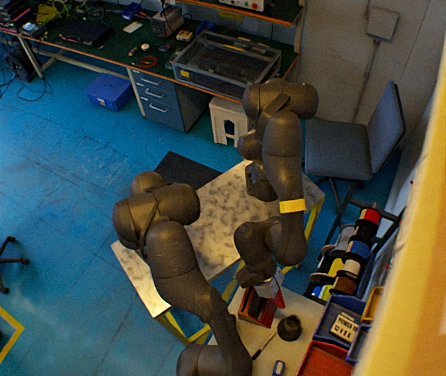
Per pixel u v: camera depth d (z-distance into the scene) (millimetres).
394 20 1980
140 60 2540
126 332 2168
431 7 1849
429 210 239
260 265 1037
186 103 2786
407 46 2130
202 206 1567
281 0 2222
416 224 233
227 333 758
